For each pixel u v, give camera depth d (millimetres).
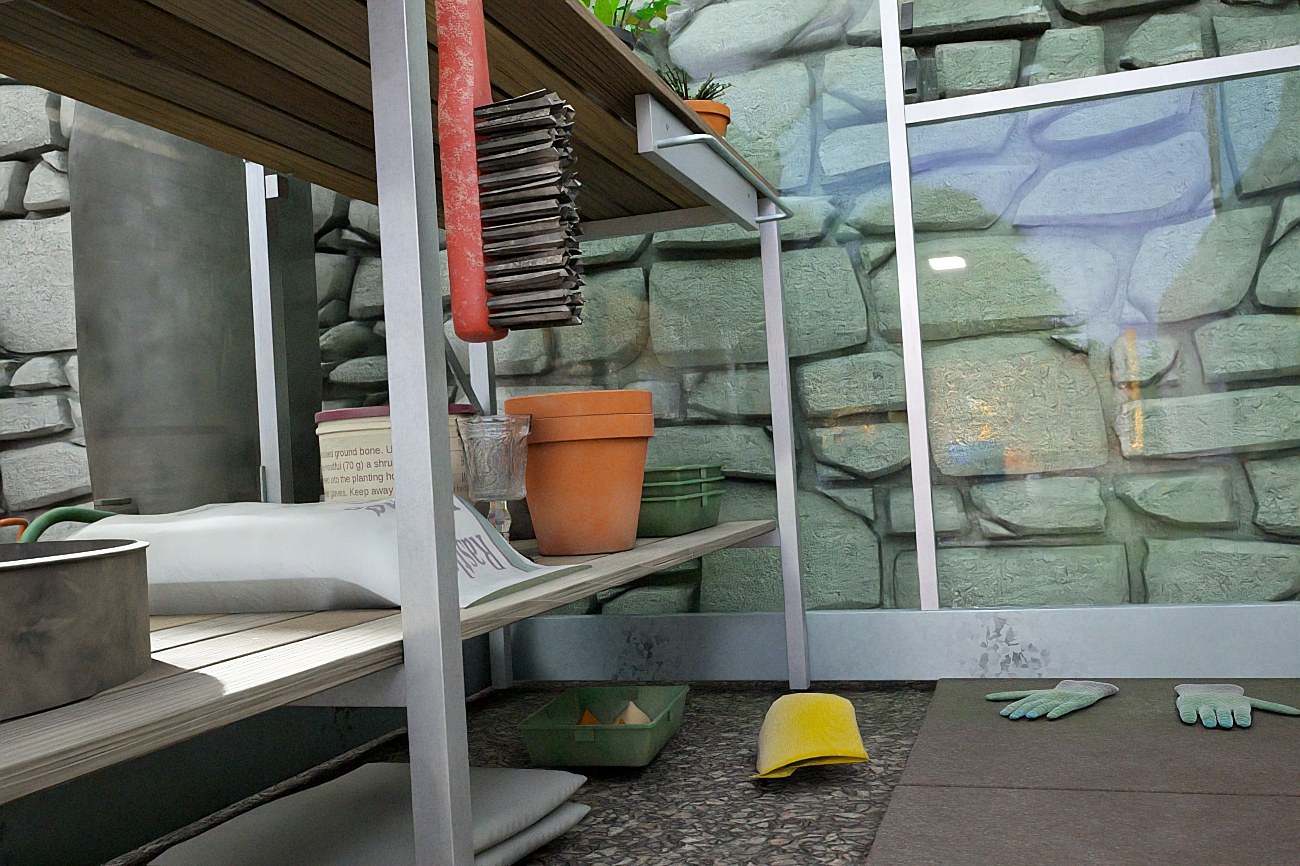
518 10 1034
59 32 1019
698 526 1661
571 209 728
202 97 1211
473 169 727
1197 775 1233
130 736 523
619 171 1628
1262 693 1588
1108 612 1751
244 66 1130
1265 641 1684
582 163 1571
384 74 752
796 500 1848
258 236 1519
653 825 1256
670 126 1354
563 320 725
